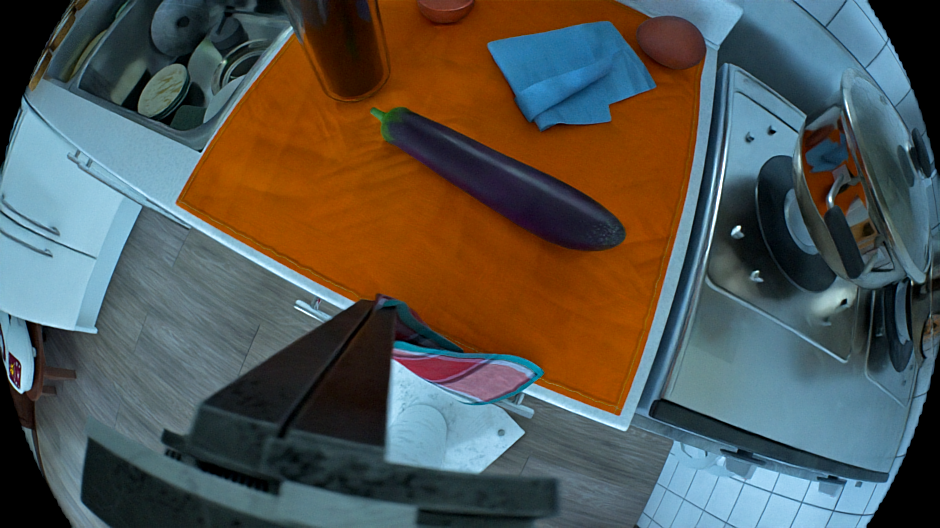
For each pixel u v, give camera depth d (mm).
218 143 331
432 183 324
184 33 548
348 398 79
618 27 376
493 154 289
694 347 287
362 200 319
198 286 1141
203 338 1102
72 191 777
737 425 272
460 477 59
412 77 349
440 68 353
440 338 209
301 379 83
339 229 313
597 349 296
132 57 476
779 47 411
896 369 279
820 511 403
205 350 1094
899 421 260
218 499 52
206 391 1063
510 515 57
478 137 335
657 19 322
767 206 318
